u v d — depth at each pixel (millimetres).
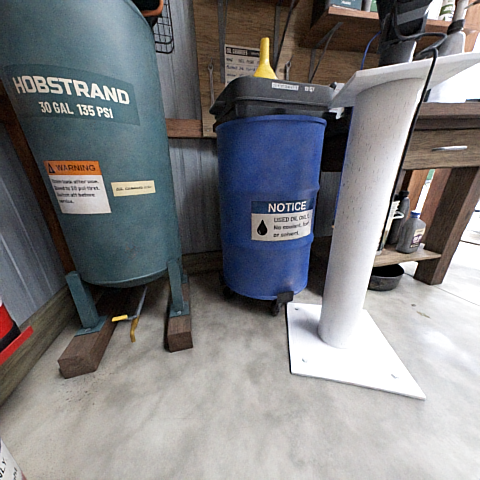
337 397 617
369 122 516
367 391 634
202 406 598
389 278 1075
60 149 543
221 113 797
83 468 498
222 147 793
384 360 717
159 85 678
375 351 750
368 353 742
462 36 807
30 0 448
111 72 528
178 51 970
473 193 1000
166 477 475
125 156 589
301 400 609
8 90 532
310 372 675
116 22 519
